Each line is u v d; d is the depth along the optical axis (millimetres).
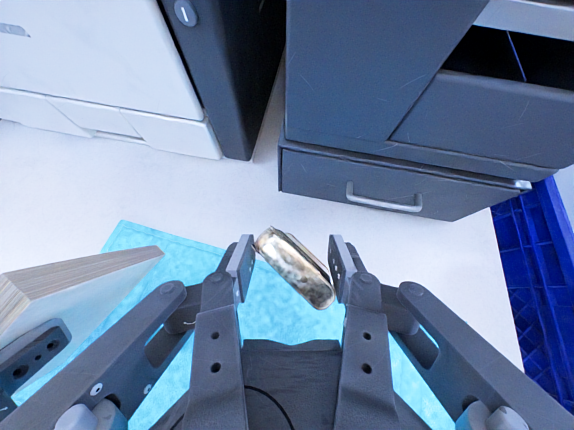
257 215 311
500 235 422
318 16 109
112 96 235
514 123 152
